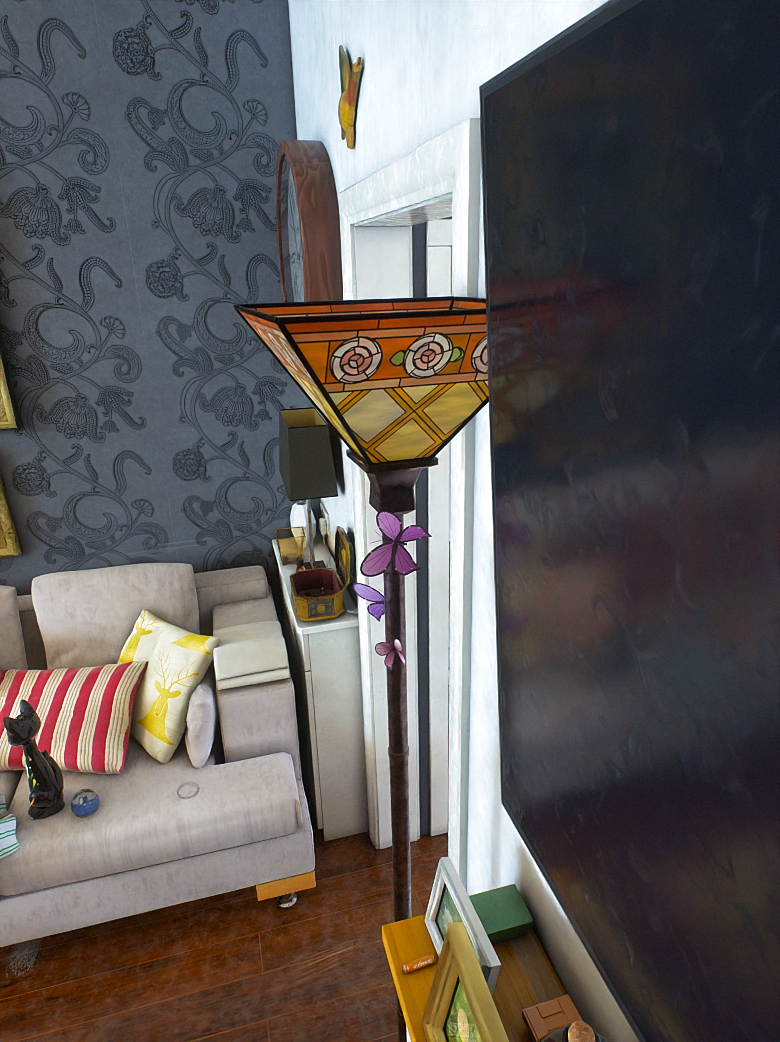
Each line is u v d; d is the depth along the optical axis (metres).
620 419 0.433
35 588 2.205
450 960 0.804
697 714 0.408
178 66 2.055
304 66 1.941
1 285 2.120
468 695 1.150
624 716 0.494
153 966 1.880
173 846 1.775
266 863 1.910
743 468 0.336
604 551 0.480
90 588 2.232
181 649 2.043
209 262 2.258
